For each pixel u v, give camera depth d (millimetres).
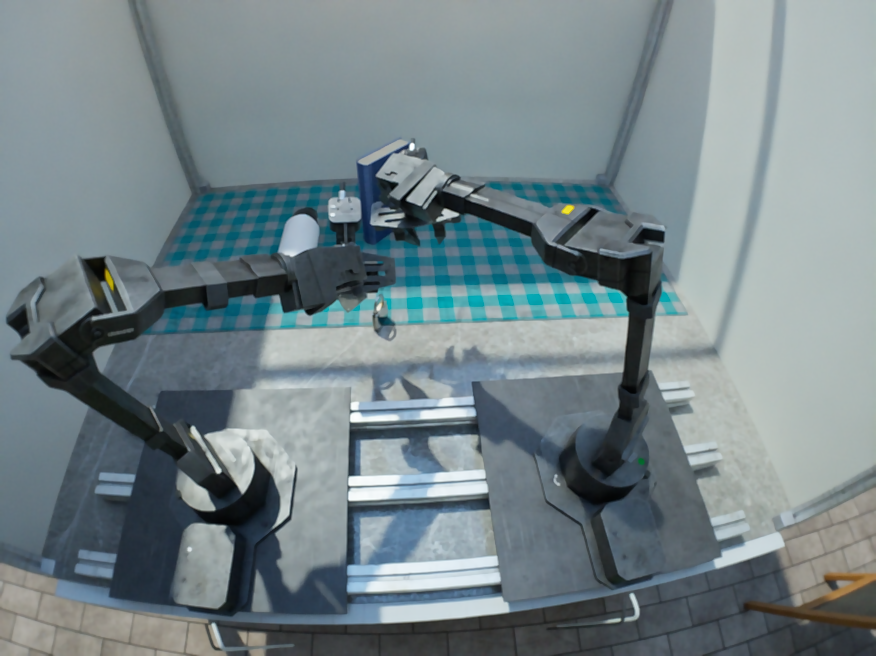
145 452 646
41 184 600
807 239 614
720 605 1095
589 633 1073
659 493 634
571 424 707
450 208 512
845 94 480
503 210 463
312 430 695
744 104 718
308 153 1210
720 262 862
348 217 586
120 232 867
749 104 704
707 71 809
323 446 677
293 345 866
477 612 562
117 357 824
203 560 499
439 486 654
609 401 749
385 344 876
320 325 902
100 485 605
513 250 1085
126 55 808
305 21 912
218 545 515
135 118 888
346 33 949
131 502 587
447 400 749
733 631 1035
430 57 1018
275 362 836
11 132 510
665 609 1104
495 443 692
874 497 1281
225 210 1175
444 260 1049
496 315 937
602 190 1312
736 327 821
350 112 1122
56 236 652
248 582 524
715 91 797
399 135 1193
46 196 617
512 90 1102
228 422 695
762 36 624
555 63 1041
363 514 652
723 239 845
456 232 1125
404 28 952
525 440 696
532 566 564
